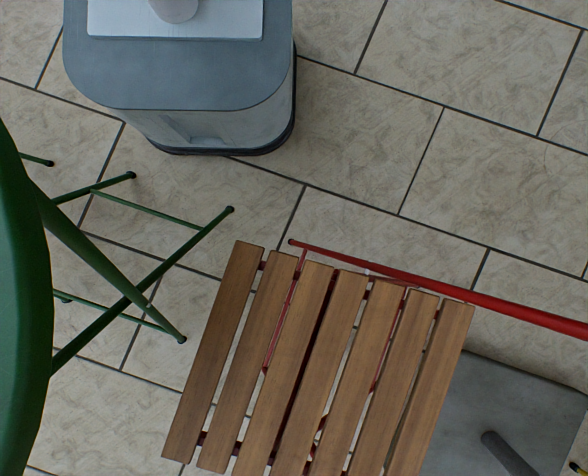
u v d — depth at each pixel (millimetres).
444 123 858
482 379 791
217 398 856
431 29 863
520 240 855
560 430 789
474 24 862
